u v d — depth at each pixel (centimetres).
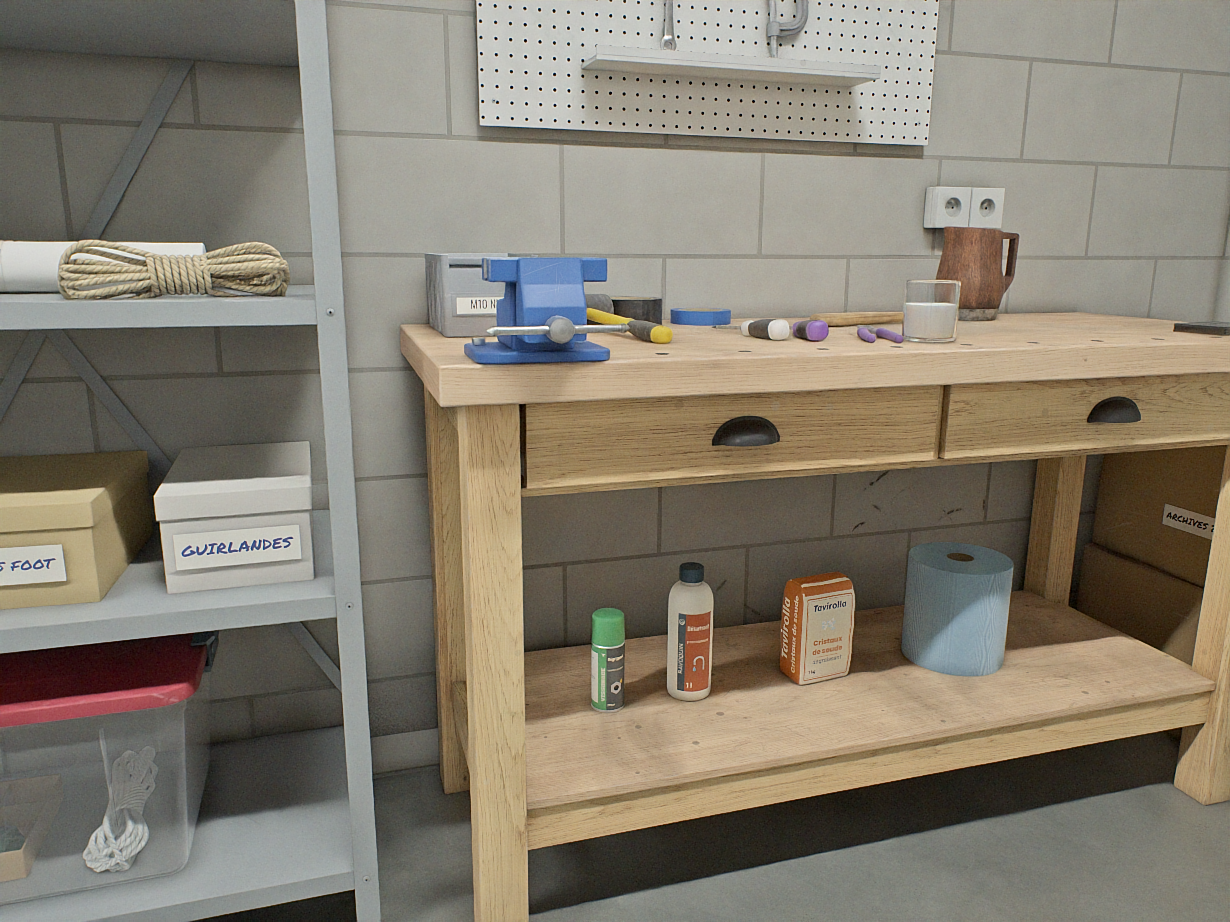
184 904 129.7
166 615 120.5
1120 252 209.2
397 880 152.3
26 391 149.7
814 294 188.4
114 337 151.8
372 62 154.4
